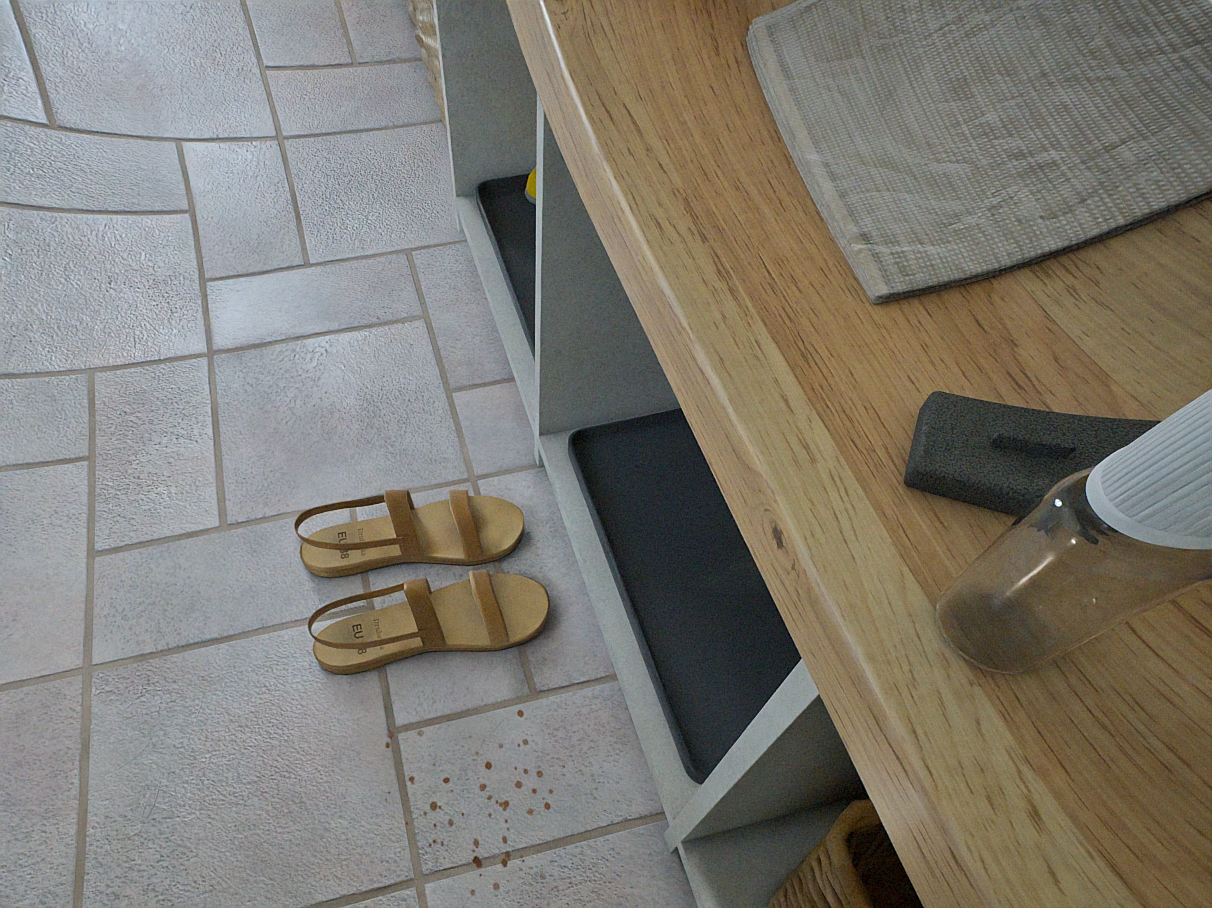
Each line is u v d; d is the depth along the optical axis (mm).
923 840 225
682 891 645
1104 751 223
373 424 902
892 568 254
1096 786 218
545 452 811
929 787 219
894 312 313
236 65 1235
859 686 240
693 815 555
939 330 308
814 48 385
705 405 307
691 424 327
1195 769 222
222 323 986
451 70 909
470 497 830
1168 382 288
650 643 695
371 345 966
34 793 689
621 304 691
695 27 408
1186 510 172
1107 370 293
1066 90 355
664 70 396
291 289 1018
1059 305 310
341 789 688
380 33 1288
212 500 848
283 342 972
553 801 682
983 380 294
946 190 339
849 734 253
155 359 955
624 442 812
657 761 645
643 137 373
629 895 643
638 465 796
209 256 1048
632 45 405
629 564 737
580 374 756
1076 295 312
